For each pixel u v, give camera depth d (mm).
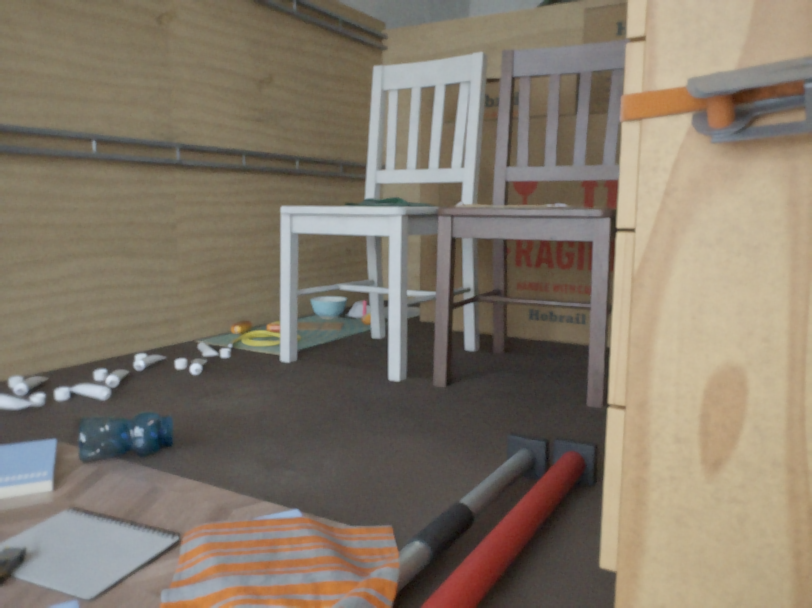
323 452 1258
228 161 2385
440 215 1670
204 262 2323
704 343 629
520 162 2015
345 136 2981
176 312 2234
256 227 2534
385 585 730
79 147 1890
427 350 2162
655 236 640
